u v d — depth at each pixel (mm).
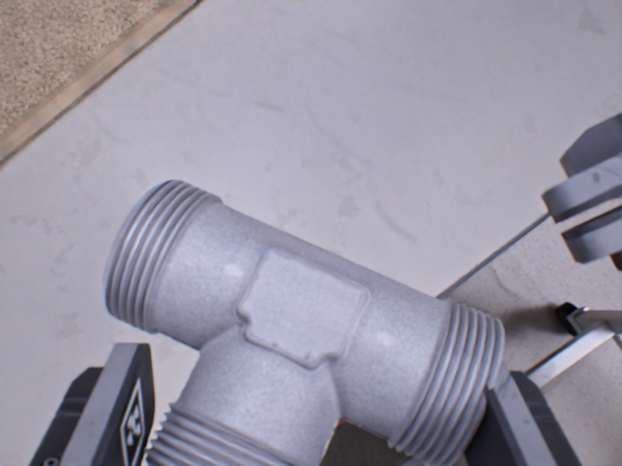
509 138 312
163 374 294
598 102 315
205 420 117
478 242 305
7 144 302
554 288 1205
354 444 1160
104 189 305
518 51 318
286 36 316
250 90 312
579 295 1204
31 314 296
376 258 303
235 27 317
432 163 309
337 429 1163
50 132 308
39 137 307
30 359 293
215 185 306
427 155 310
